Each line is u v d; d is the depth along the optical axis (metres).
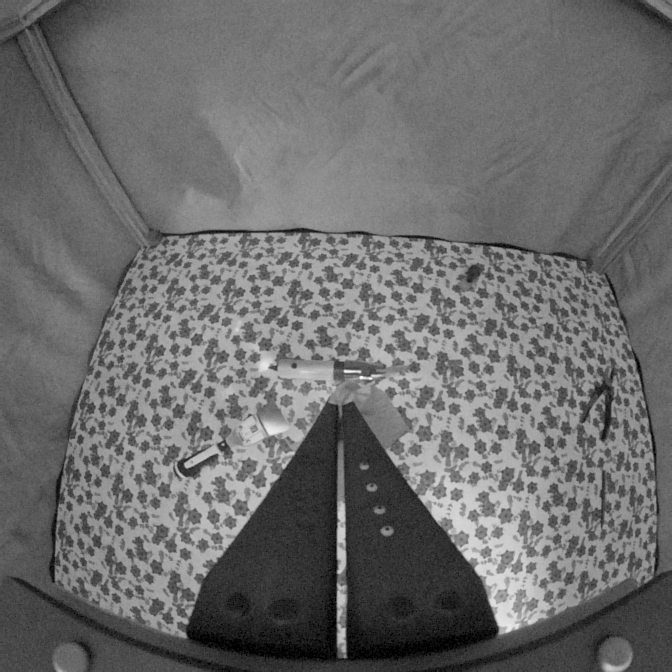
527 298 0.706
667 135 0.339
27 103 0.293
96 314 0.668
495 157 0.543
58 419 0.521
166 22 0.305
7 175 0.313
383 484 0.068
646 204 0.507
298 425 0.573
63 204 0.501
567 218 0.647
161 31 0.319
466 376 0.614
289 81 0.449
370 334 0.664
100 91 0.396
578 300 0.704
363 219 0.773
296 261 0.764
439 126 0.510
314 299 0.709
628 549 0.385
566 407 0.568
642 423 0.528
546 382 0.599
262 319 0.686
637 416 0.538
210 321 0.686
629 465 0.484
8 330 0.378
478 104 0.448
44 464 0.448
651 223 0.532
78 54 0.301
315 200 0.717
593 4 0.194
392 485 0.067
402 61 0.394
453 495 0.501
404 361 0.633
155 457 0.534
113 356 0.643
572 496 0.474
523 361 0.625
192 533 0.466
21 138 0.321
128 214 0.692
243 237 0.812
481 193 0.637
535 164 0.544
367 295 0.712
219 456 0.542
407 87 0.439
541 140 0.486
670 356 0.489
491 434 0.553
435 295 0.710
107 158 0.570
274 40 0.374
